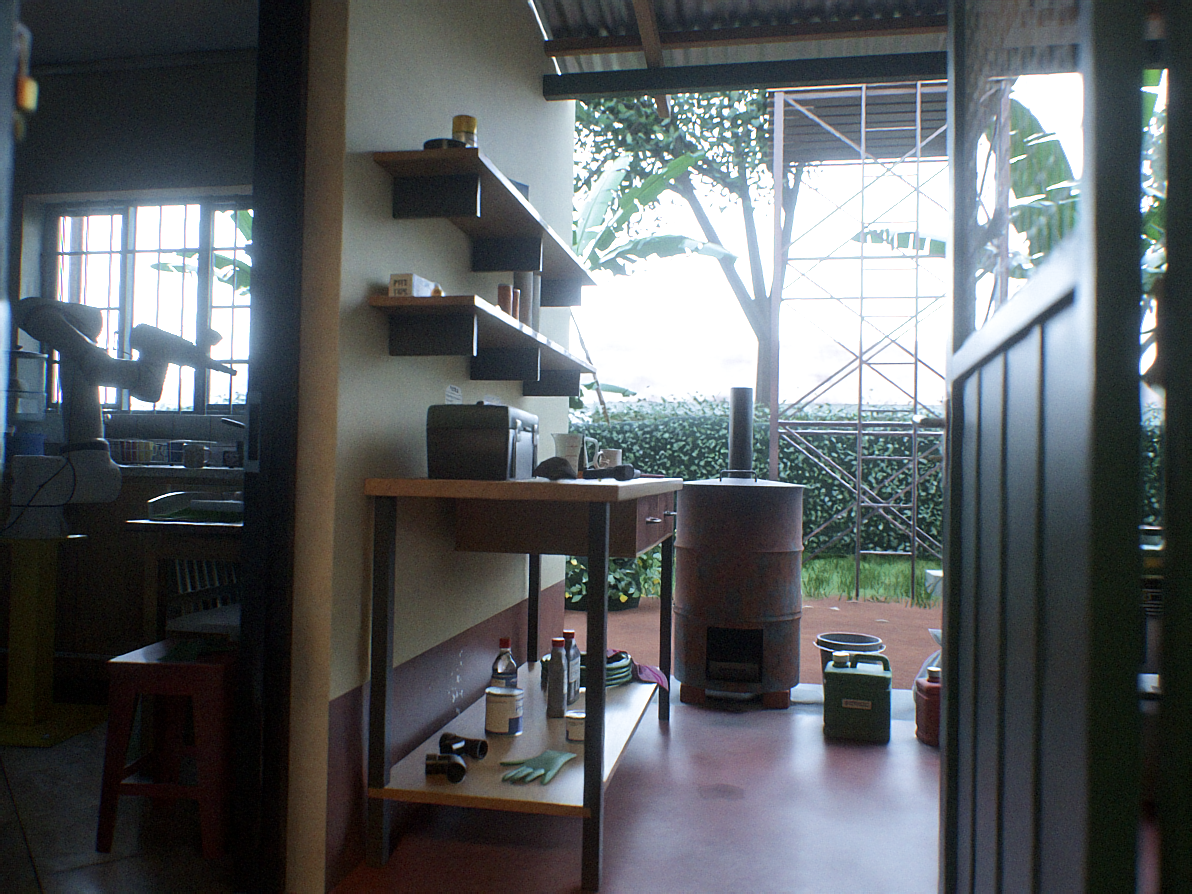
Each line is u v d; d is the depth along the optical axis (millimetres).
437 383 2578
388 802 2137
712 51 3736
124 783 2155
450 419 2184
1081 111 764
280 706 1956
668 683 3408
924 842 2314
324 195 2001
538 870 2111
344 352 2012
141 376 3042
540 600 3543
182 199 4581
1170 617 650
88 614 3818
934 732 3140
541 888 2021
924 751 3078
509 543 2564
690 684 3657
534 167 3581
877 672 3215
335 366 1985
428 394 2512
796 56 3761
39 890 1952
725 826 2396
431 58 2490
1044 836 927
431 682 2568
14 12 901
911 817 2482
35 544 3126
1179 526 639
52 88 4578
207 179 4401
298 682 1982
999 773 1169
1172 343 654
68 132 4554
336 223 1994
